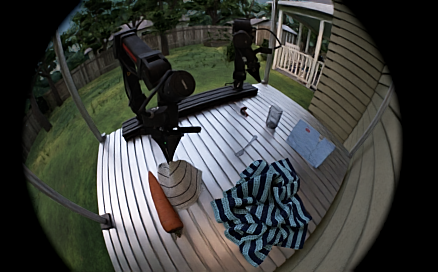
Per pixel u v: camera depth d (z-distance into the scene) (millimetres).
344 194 346
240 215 330
